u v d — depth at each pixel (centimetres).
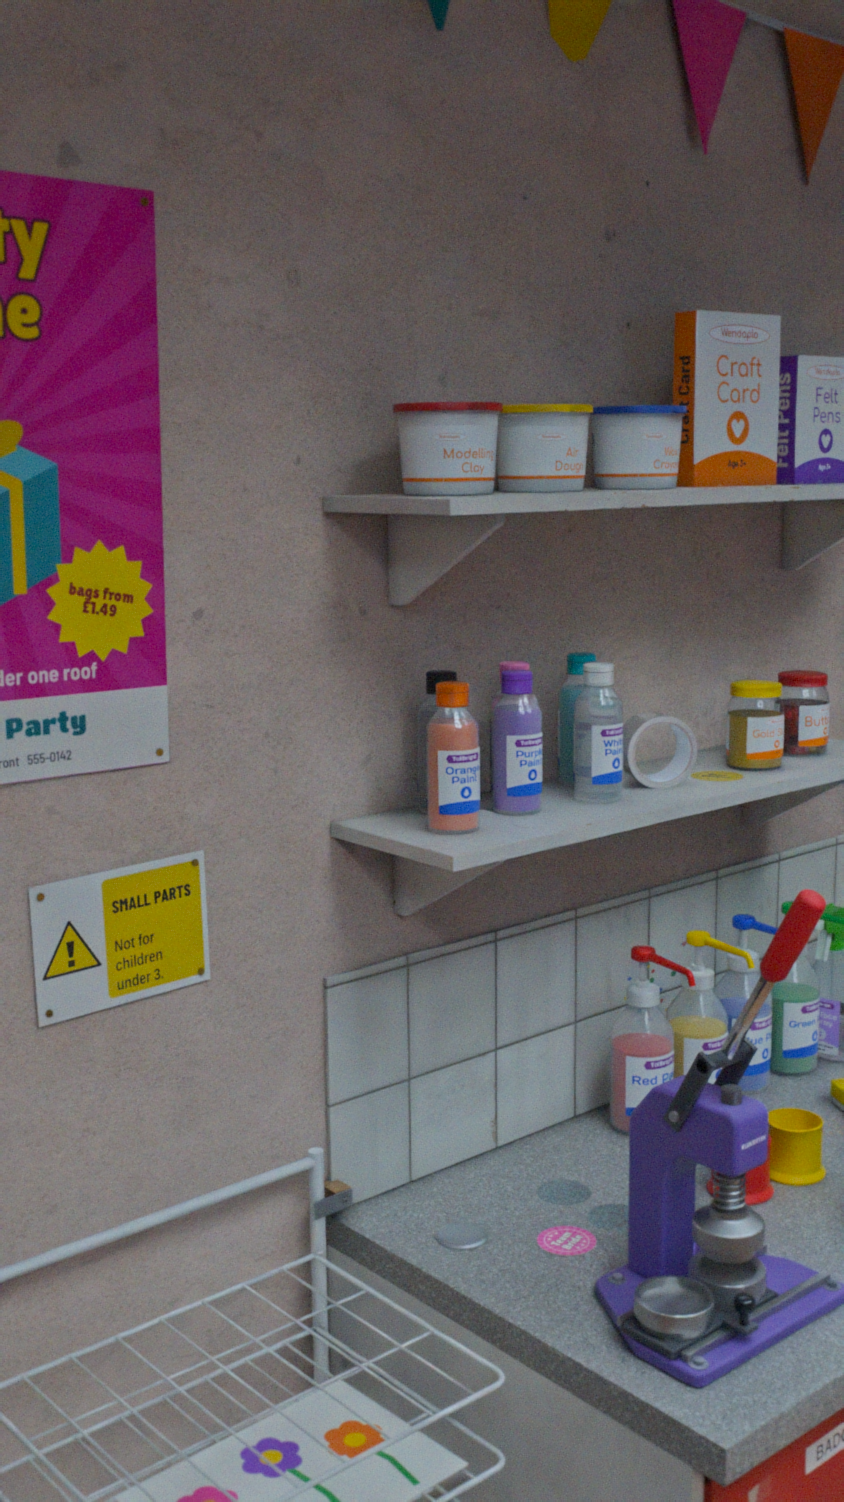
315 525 178.0
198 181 162.6
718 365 200.0
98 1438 174.7
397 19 176.4
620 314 205.7
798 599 238.8
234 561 171.5
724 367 200.7
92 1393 173.4
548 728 206.9
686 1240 172.6
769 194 222.2
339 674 183.0
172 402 164.0
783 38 219.8
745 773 209.8
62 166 152.7
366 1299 187.7
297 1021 185.6
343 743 184.7
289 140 169.2
